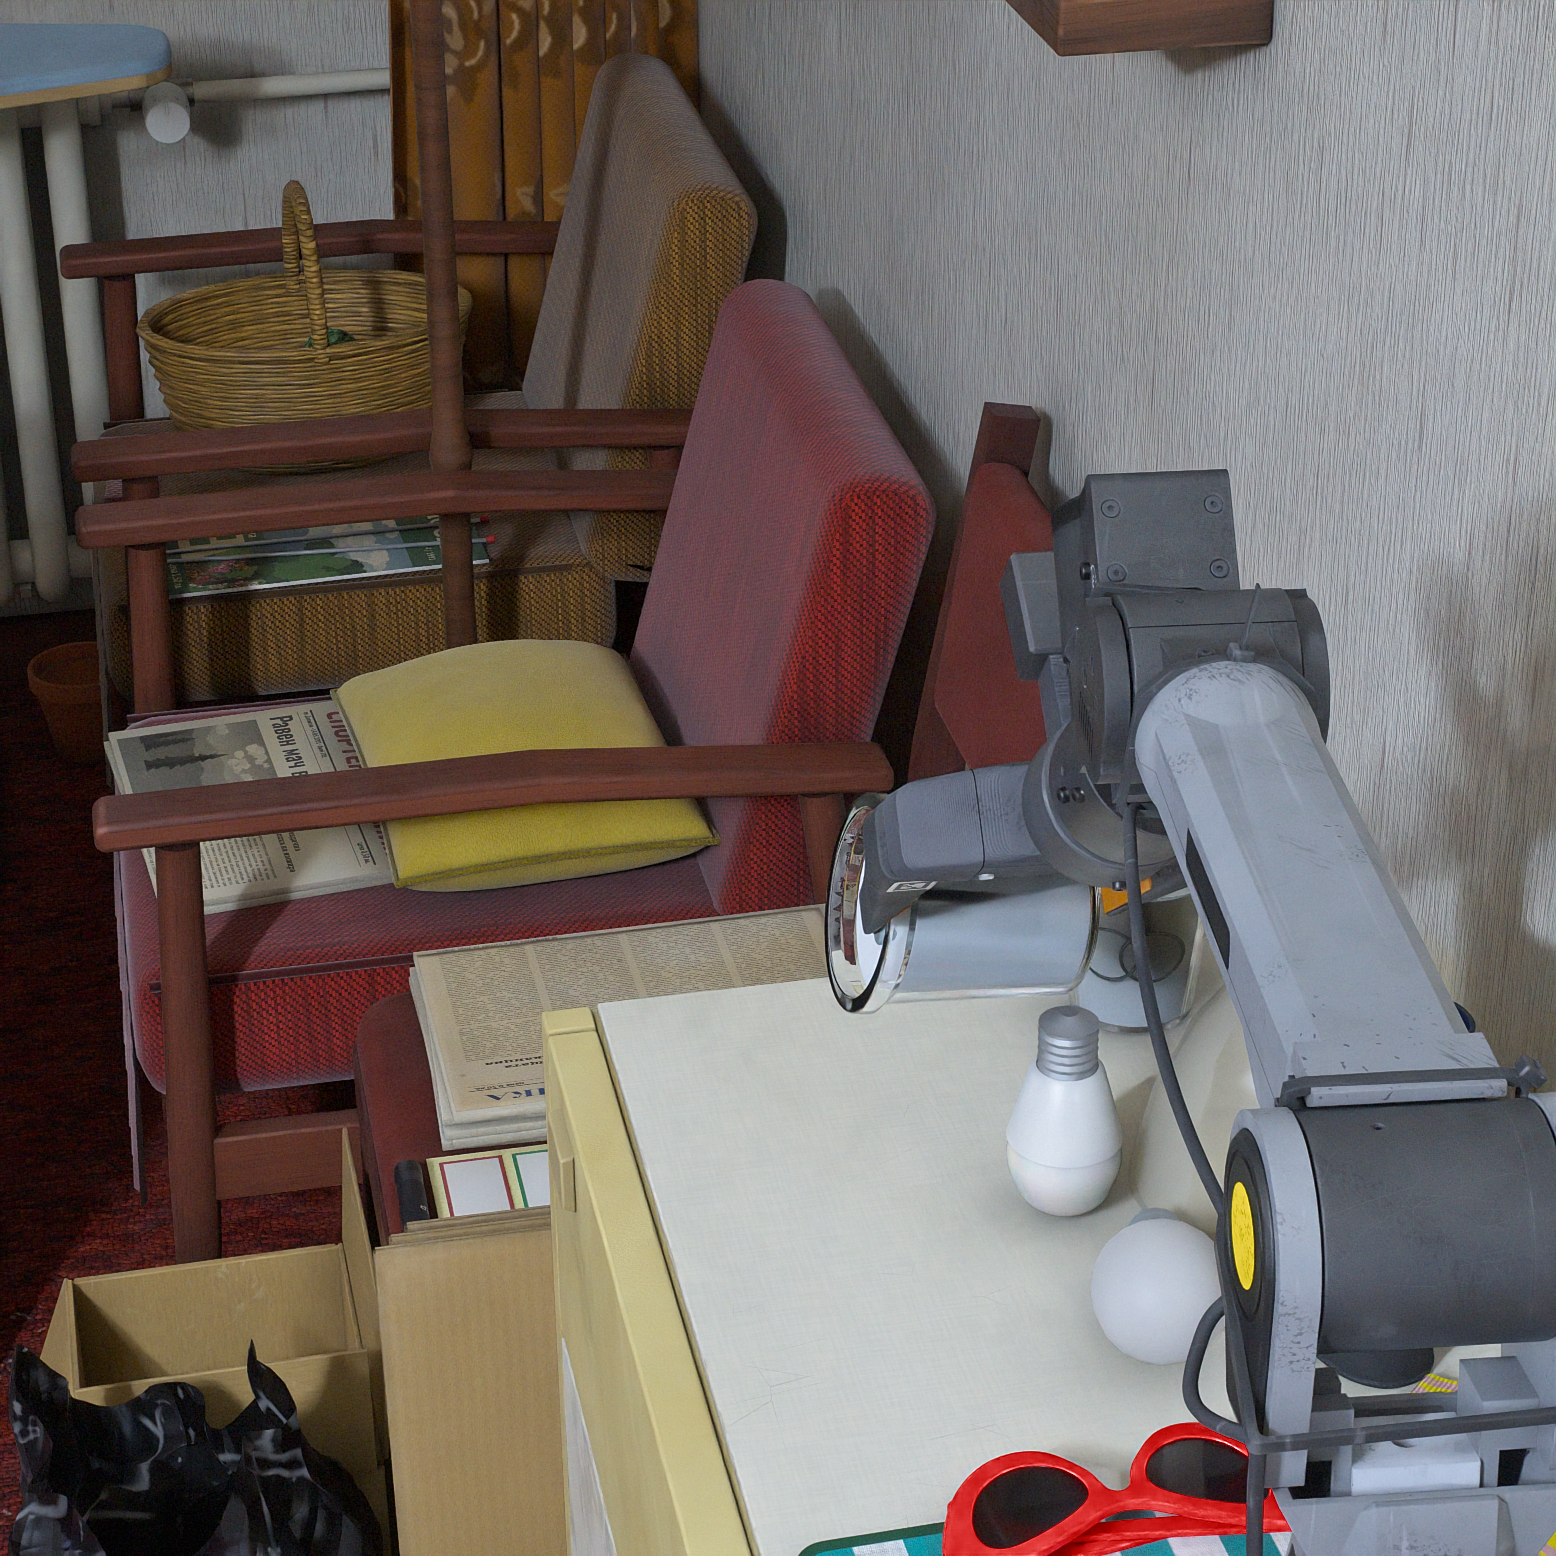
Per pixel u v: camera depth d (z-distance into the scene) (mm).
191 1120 2445
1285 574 1819
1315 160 1709
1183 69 1902
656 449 2990
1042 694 1238
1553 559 1470
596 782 2378
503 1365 2012
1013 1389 1438
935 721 2311
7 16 3504
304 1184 2498
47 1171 2984
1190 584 1119
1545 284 1448
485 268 3453
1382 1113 831
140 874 2595
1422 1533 833
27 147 3570
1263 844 946
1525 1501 836
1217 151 1858
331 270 3348
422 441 2928
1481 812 1580
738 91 3236
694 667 2673
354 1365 2207
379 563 3062
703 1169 1581
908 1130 1607
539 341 3383
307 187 3650
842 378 2561
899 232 2632
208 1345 2481
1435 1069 843
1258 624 1052
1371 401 1666
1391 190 1612
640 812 2531
